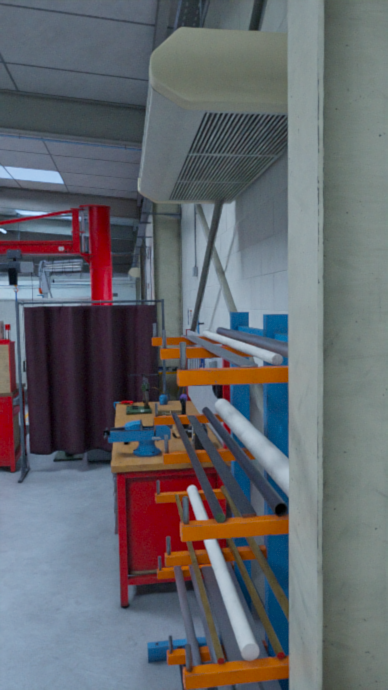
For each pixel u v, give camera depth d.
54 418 5.594
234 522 1.303
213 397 3.452
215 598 2.313
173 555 1.941
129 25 4.849
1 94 6.608
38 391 5.433
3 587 3.324
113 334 5.460
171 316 7.103
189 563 1.944
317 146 1.012
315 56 1.010
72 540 3.972
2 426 5.565
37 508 4.612
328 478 1.162
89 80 6.111
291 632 1.264
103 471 5.604
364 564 1.189
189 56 1.737
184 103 1.779
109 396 5.504
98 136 6.802
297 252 1.146
